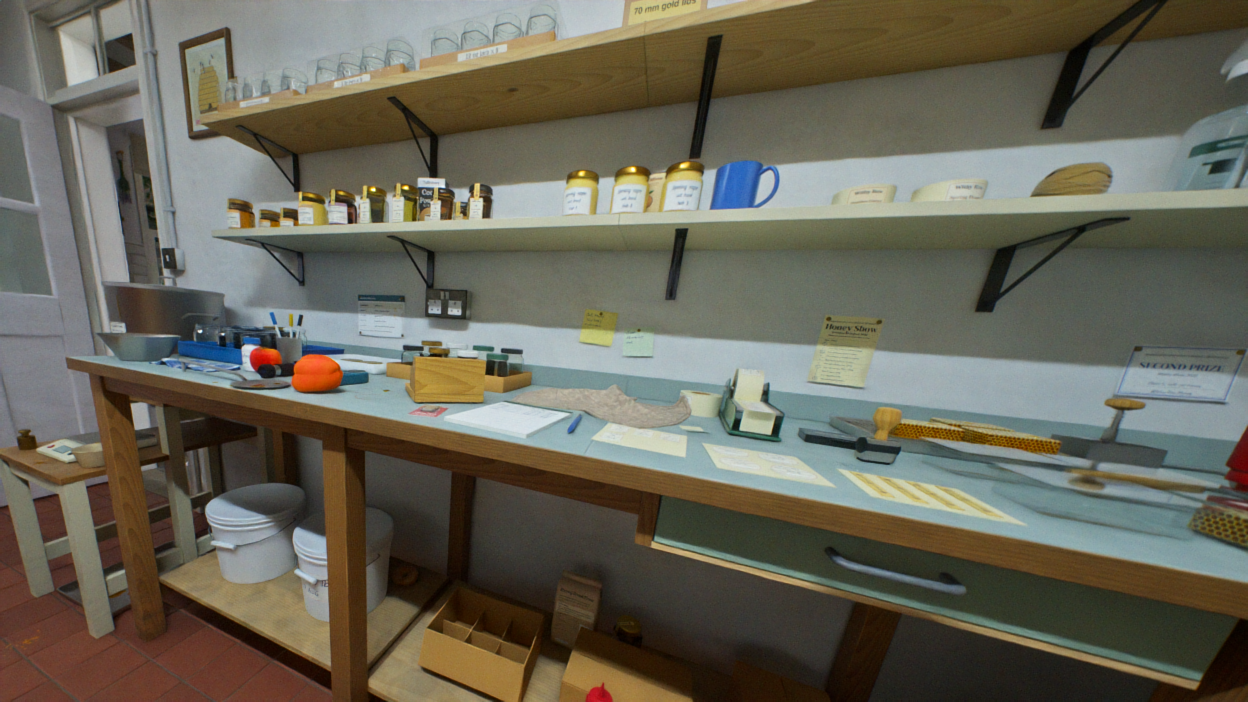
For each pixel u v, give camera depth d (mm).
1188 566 315
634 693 795
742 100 832
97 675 1074
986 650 852
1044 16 591
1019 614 384
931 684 904
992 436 614
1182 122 624
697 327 949
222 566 1196
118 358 977
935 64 701
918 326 793
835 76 751
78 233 1980
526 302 1105
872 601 432
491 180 1077
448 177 1124
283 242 1222
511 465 578
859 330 828
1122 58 634
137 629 1196
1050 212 545
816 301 849
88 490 2116
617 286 1002
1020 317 735
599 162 963
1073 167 580
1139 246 653
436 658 907
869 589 429
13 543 1613
